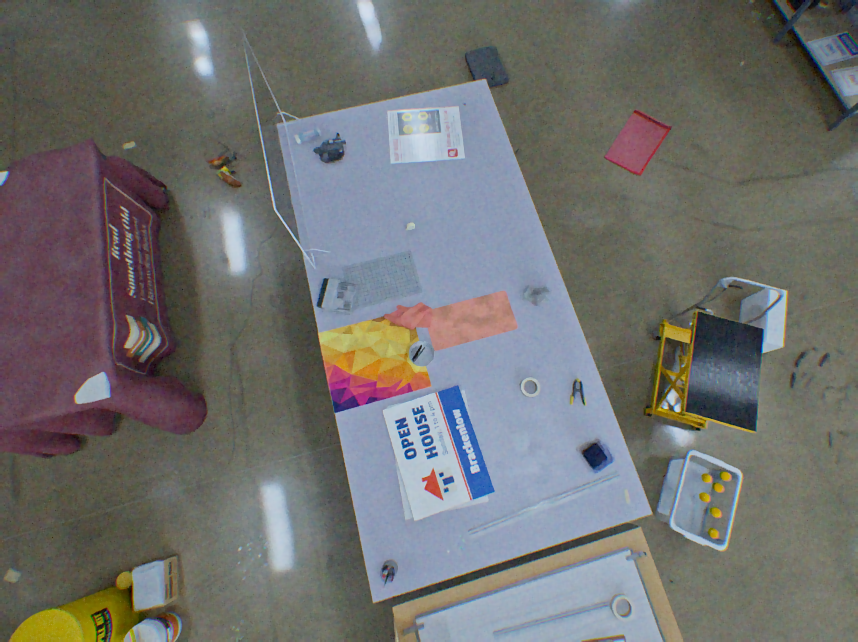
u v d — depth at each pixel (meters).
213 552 3.022
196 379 3.371
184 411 3.127
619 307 3.587
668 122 4.139
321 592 2.959
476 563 2.219
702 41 4.440
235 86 4.201
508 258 2.719
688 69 4.331
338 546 3.042
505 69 4.303
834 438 3.299
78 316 2.728
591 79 4.279
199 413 3.239
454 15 4.502
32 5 4.472
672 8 4.568
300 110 4.127
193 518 3.083
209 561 3.005
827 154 4.054
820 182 3.964
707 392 2.753
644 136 4.084
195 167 3.929
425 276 2.677
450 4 4.547
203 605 2.928
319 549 3.035
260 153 3.981
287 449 3.228
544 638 2.121
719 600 2.974
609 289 3.632
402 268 2.688
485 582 2.194
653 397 3.235
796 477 3.214
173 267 3.642
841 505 3.161
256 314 3.531
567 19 4.505
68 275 2.809
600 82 4.270
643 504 2.310
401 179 2.877
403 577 2.196
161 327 3.317
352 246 2.730
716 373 2.790
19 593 2.935
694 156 4.030
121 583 2.861
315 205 2.812
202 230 3.746
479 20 4.486
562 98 4.207
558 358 2.536
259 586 2.965
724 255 3.737
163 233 3.733
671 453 3.253
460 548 2.238
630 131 4.098
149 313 3.238
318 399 3.337
